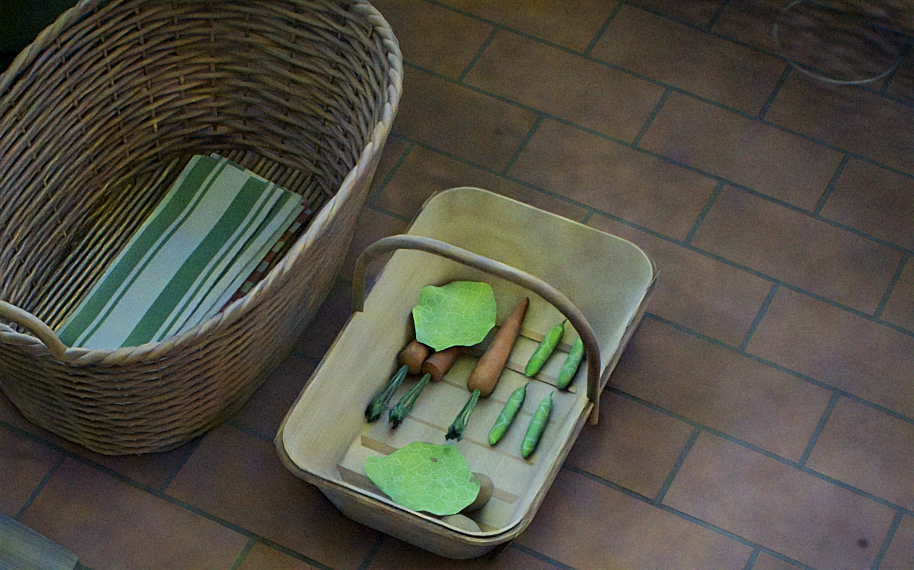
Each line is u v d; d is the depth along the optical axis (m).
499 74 2.576
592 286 2.318
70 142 2.360
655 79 2.570
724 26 2.624
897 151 2.499
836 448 2.249
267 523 2.202
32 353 2.026
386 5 2.649
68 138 2.352
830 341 2.333
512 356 2.319
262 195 2.409
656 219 2.438
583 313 2.340
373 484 2.187
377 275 2.251
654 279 2.239
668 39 2.610
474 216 2.332
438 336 2.302
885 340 2.333
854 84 2.564
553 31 2.619
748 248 2.411
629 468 2.237
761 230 2.427
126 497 2.222
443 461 2.195
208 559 2.177
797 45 2.604
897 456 2.243
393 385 2.271
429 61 2.590
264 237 2.384
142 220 2.428
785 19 2.631
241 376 2.201
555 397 2.286
